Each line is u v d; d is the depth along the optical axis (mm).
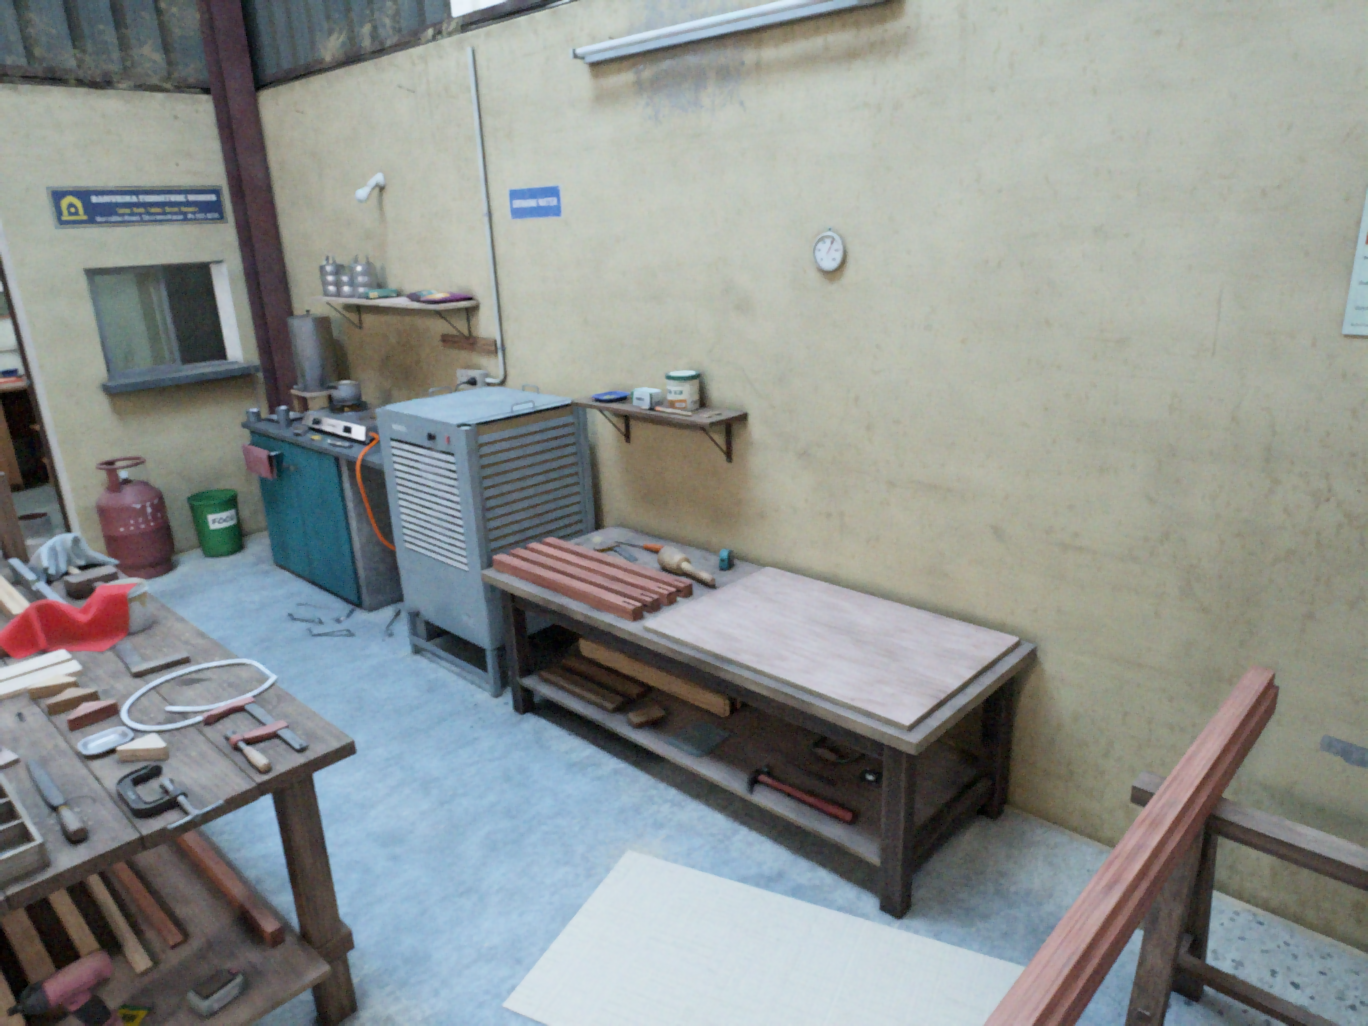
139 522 4818
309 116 4636
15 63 4448
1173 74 2021
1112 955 1396
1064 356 2338
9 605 2529
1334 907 2222
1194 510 2216
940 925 2339
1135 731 2456
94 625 2371
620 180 3257
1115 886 1434
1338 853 1631
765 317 2965
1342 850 1637
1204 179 2030
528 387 3936
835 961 2235
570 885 2534
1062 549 2470
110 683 2159
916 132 2460
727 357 3119
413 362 4537
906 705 2254
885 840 2323
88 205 4680
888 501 2816
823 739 2907
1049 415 2403
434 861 2652
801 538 3093
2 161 4400
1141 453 2268
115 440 4964
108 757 1851
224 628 4280
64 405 4765
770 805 2595
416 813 2872
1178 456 2211
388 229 4390
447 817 2847
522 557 3299
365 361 4871
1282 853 1680
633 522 3679
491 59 3571
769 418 3059
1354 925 2201
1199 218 2056
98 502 4792
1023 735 2695
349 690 3656
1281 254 1967
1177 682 2347
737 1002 2130
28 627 2327
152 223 4901
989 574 2640
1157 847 1533
